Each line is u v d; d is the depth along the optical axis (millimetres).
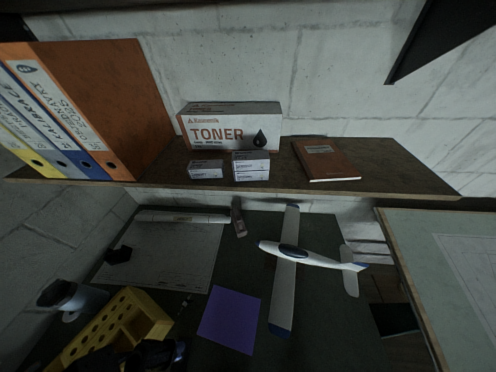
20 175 495
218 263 791
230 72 488
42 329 627
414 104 509
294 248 658
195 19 410
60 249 675
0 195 515
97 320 530
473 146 595
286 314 538
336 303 661
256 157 393
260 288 708
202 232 917
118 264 802
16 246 552
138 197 1039
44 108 315
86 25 437
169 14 407
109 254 770
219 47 447
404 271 598
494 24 257
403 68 423
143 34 440
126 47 411
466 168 667
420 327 518
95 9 412
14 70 268
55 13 424
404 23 384
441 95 485
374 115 544
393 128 571
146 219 958
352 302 661
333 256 798
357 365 537
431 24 355
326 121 573
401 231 676
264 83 502
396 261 624
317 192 414
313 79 483
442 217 699
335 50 431
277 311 543
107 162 413
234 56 459
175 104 574
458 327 507
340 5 372
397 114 536
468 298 545
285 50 439
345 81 480
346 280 592
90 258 796
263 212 1008
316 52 437
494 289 554
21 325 570
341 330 601
